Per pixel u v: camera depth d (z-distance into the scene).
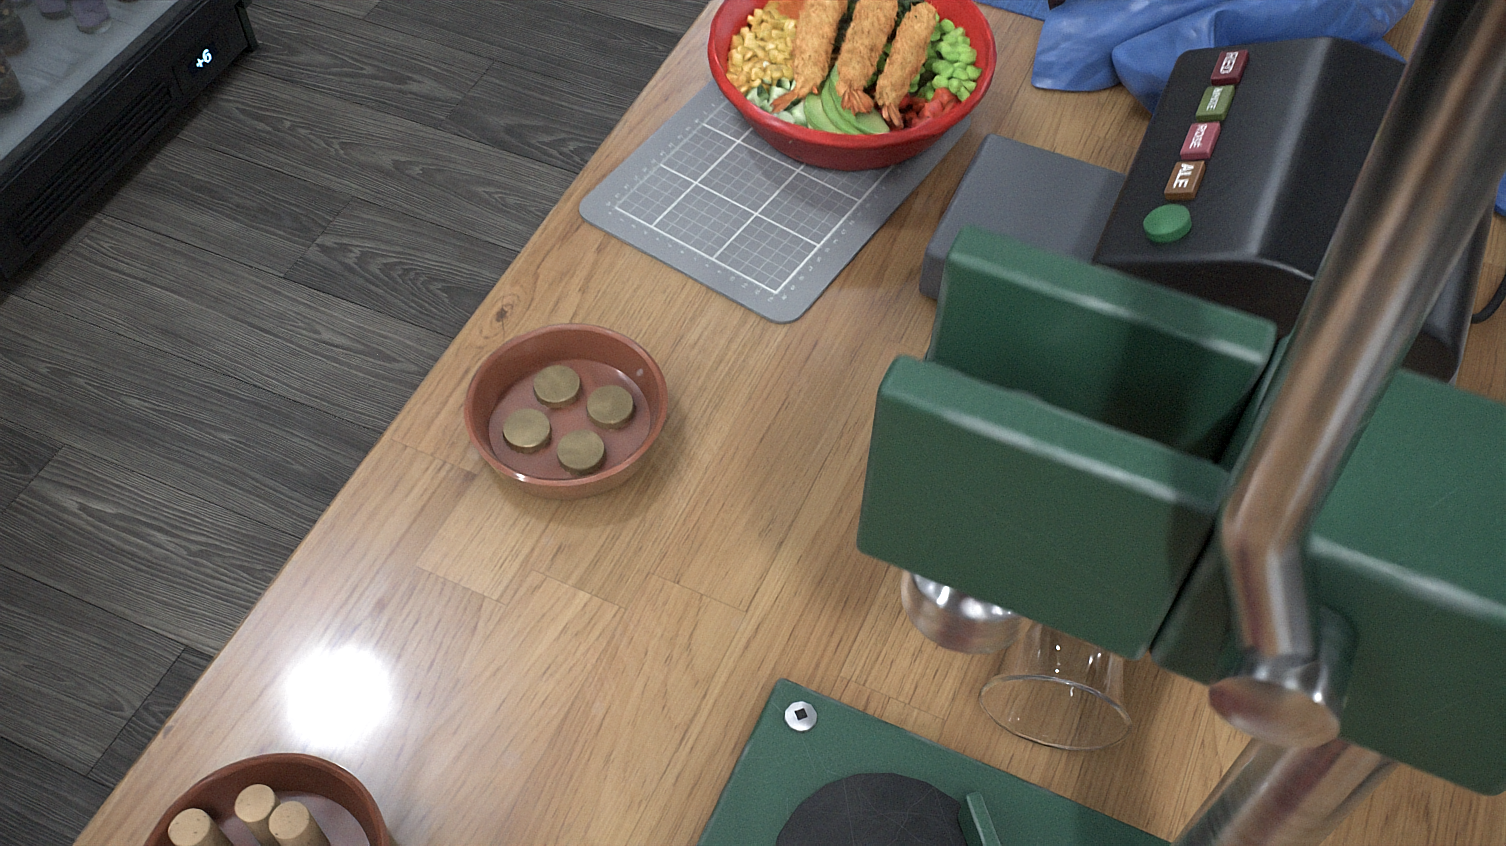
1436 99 0.186
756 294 0.901
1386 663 0.317
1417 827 0.703
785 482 0.821
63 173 2.160
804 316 0.894
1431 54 0.185
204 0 2.276
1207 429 0.353
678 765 0.719
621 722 0.733
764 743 0.709
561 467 0.817
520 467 0.817
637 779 0.715
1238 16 0.943
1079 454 0.312
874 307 0.899
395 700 0.739
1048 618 0.364
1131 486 0.309
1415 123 0.191
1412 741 0.336
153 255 2.191
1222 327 0.333
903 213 0.948
